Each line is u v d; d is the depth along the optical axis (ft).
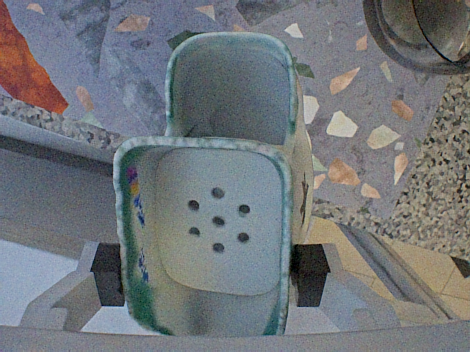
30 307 0.375
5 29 0.800
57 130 0.863
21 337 0.317
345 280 0.426
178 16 0.825
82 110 0.855
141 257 0.477
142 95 0.858
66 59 0.827
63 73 0.833
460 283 4.589
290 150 0.480
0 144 3.042
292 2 0.836
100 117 0.861
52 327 0.357
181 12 0.824
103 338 0.326
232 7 0.830
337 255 0.463
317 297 0.459
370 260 2.386
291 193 0.380
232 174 0.473
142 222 0.471
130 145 0.412
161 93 0.860
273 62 0.557
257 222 0.480
